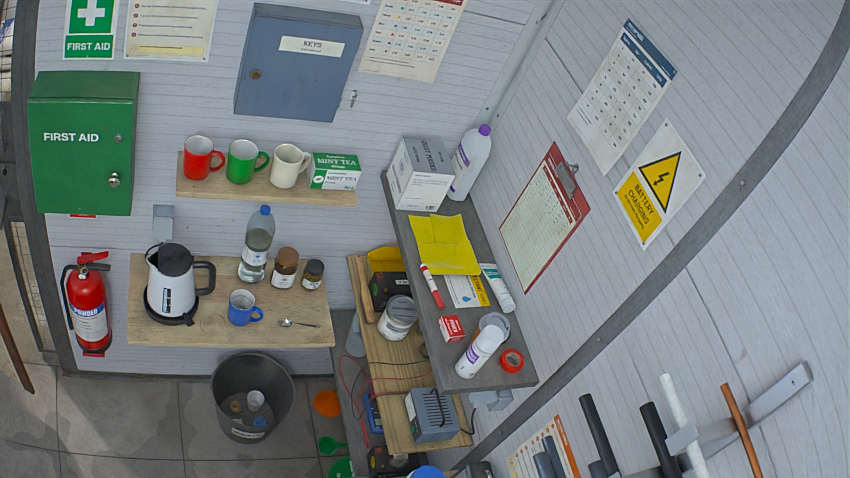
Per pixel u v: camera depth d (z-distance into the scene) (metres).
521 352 1.559
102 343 1.955
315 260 1.988
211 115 1.542
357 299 2.010
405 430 1.756
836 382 0.741
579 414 1.364
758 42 0.916
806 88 0.819
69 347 2.192
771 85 0.898
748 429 0.892
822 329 0.789
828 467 0.707
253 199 1.601
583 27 1.396
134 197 1.688
